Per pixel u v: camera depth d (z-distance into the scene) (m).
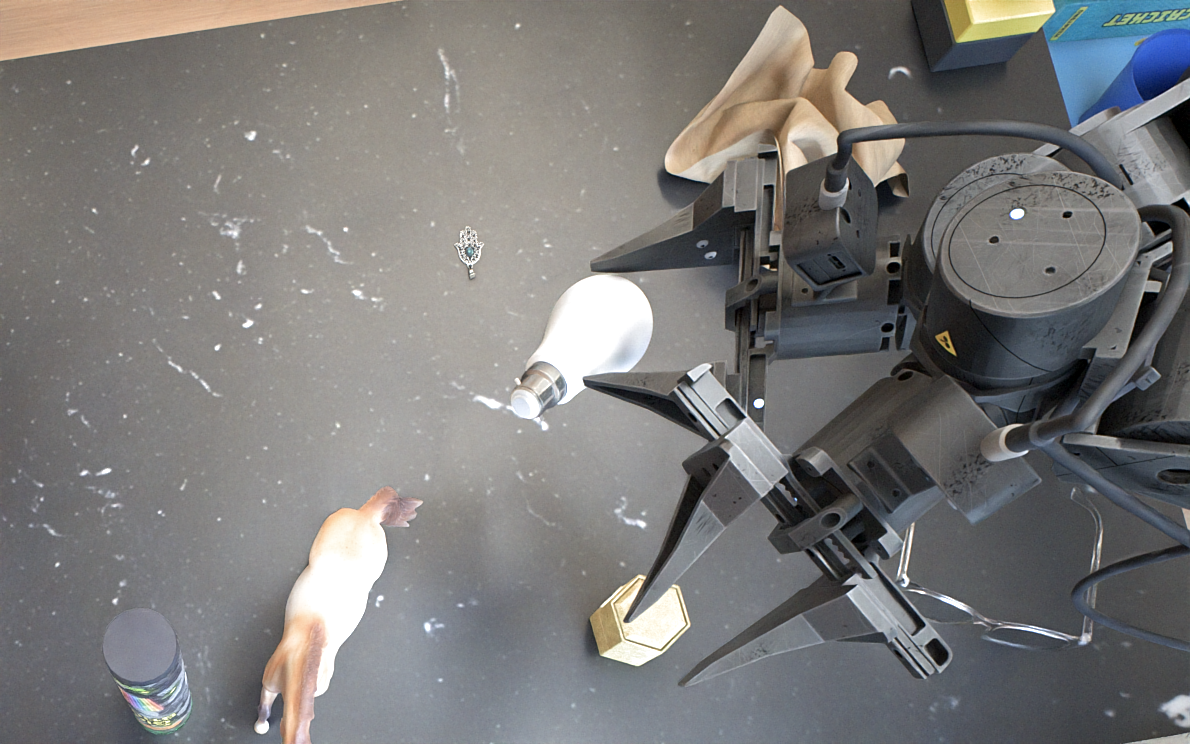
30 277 0.880
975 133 0.442
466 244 0.883
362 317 0.876
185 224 0.886
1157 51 1.481
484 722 0.835
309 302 0.878
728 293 0.594
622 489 0.858
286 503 0.857
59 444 0.863
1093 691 0.839
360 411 0.866
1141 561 0.533
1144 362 0.414
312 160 0.894
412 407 0.867
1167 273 0.422
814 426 0.865
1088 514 0.856
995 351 0.420
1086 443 0.441
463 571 0.850
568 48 0.907
